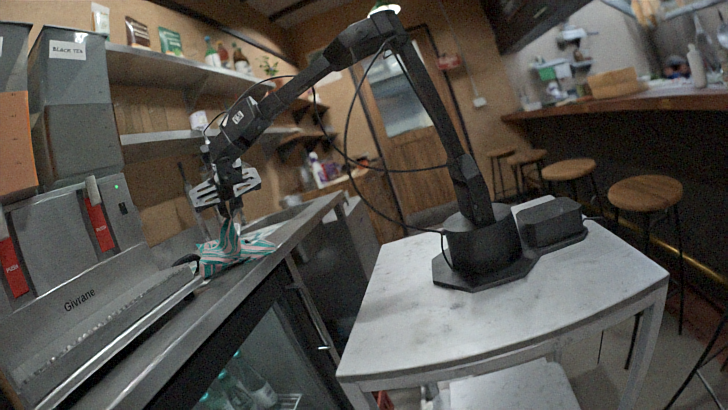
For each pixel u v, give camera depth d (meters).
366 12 2.794
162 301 0.370
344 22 2.855
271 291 0.581
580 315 0.265
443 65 2.669
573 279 0.331
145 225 0.826
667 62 1.833
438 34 2.748
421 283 0.506
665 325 0.718
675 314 0.718
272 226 0.920
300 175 2.027
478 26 2.651
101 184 0.397
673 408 0.392
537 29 1.786
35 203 0.249
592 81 1.154
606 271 0.306
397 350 0.352
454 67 2.812
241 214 1.253
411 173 3.200
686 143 0.719
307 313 0.709
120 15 0.758
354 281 1.381
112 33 0.727
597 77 1.094
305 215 0.920
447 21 2.682
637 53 2.279
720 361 0.349
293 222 0.870
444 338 0.342
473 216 0.448
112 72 0.675
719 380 0.298
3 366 0.114
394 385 0.327
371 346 0.378
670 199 0.559
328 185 1.979
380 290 0.535
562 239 0.426
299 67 3.046
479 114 2.890
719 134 0.490
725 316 0.263
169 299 0.382
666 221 0.974
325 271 1.391
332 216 1.480
